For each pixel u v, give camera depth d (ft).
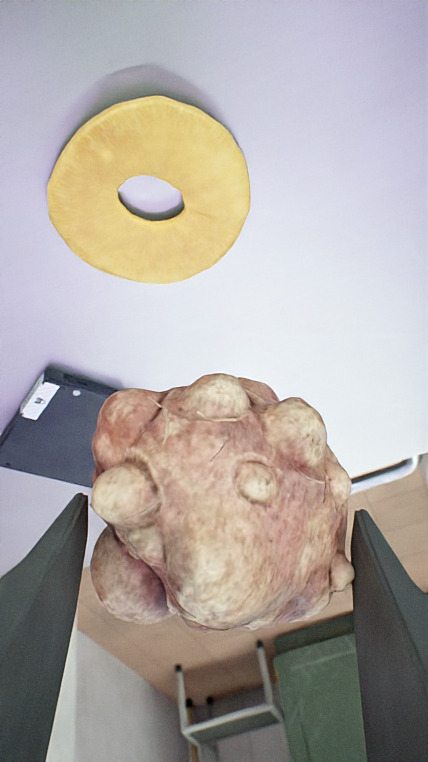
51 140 0.814
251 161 0.868
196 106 0.810
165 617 0.582
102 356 1.065
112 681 8.528
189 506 0.499
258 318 1.056
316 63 0.797
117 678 8.678
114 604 0.563
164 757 9.246
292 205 0.922
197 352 1.089
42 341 1.026
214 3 0.739
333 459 0.580
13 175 0.838
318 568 0.542
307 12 0.759
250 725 8.860
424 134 0.880
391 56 0.806
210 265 0.942
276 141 0.855
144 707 9.146
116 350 1.060
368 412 1.260
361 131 0.863
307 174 0.893
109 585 0.559
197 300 1.013
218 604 0.483
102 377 1.097
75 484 1.247
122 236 0.890
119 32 0.745
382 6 0.767
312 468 0.553
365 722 0.520
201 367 1.114
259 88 0.806
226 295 1.014
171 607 0.527
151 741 9.028
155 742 9.130
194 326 1.048
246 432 0.522
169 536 0.501
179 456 0.507
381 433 1.311
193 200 0.869
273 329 1.077
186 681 9.661
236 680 9.902
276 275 1.002
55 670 0.513
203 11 0.742
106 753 7.865
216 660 9.332
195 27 0.752
